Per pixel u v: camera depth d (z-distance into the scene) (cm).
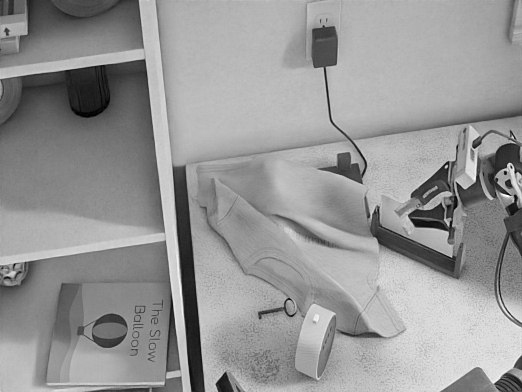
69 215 162.4
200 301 179.1
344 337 173.2
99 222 161.3
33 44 137.8
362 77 194.8
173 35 182.0
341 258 183.5
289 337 173.6
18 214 162.9
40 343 187.2
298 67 190.9
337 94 196.6
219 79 190.0
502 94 203.1
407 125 204.6
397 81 196.8
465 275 180.6
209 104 193.4
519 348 170.6
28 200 164.8
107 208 163.1
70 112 177.5
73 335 186.3
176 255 162.9
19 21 134.8
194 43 183.8
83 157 170.5
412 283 179.9
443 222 158.6
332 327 166.8
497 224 187.7
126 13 141.3
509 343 171.3
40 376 182.7
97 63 136.8
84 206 163.5
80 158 170.3
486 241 185.3
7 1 138.5
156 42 151.6
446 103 202.3
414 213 164.2
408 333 173.2
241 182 194.0
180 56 185.2
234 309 177.7
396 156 199.5
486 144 200.7
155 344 184.4
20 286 195.7
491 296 177.5
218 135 198.7
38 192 165.8
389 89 197.8
